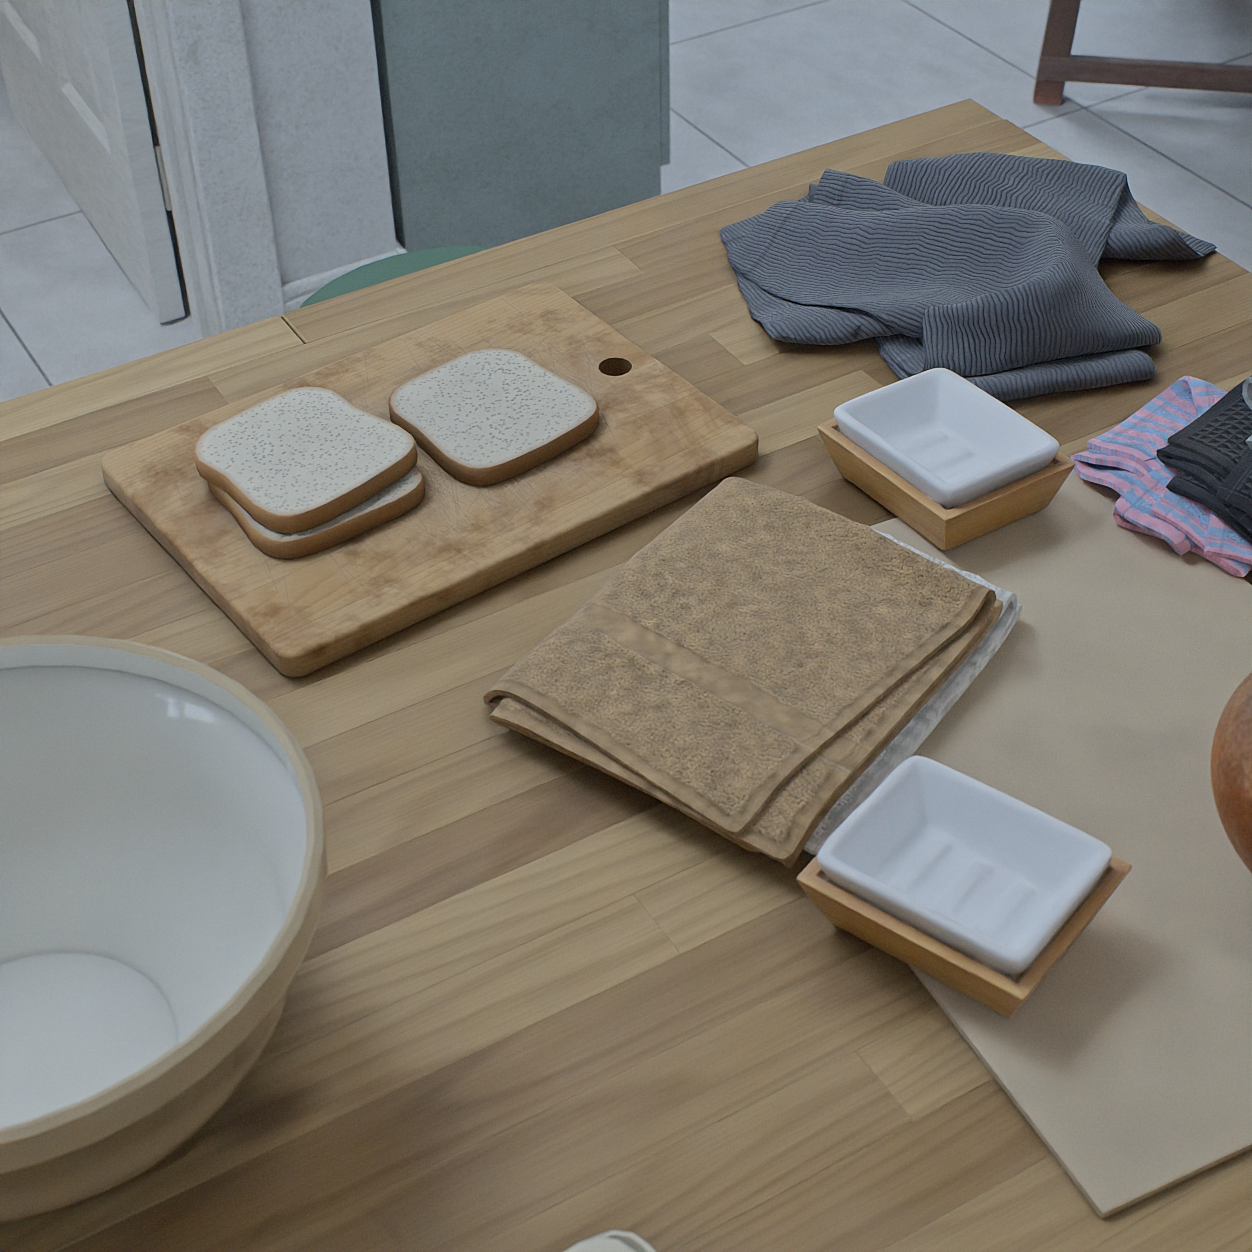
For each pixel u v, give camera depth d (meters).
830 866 0.971
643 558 1.170
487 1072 0.947
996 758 1.087
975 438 1.259
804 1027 0.962
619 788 1.082
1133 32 3.799
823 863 0.974
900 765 1.016
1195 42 3.763
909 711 1.080
